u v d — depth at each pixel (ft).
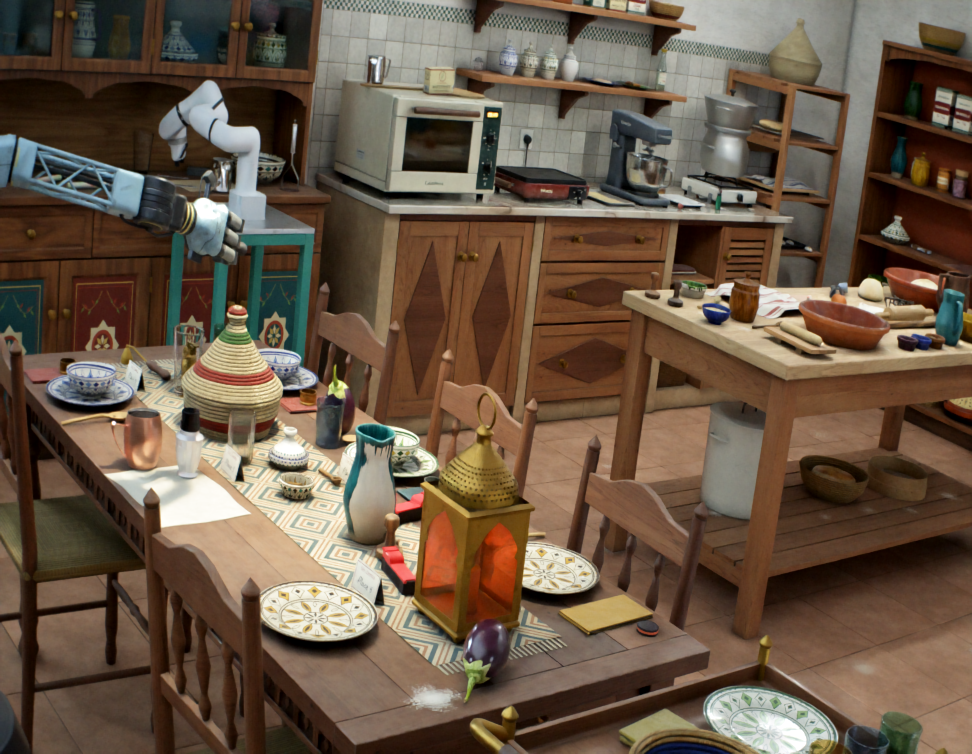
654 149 24.462
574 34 22.384
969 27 24.975
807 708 7.889
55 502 11.930
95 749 11.458
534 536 10.263
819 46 26.643
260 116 19.229
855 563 18.584
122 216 8.966
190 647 13.310
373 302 19.145
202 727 8.043
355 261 19.453
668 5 22.949
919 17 25.842
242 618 7.312
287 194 18.205
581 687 8.340
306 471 10.698
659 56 23.952
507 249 20.389
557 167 23.118
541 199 21.100
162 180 8.990
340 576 9.107
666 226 22.380
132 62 16.743
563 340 21.598
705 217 22.698
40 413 11.067
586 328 21.815
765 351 15.279
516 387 21.165
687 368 16.350
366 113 19.245
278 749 9.071
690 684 7.855
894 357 16.195
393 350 12.524
